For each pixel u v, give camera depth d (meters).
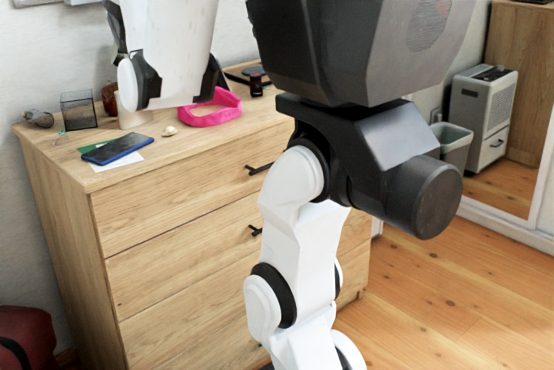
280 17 0.698
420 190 0.694
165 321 1.313
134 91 0.746
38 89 1.371
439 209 0.732
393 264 2.146
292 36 0.698
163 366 1.362
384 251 2.228
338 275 1.086
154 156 1.135
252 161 1.330
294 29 0.687
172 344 1.357
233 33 1.730
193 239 1.285
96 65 1.456
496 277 2.045
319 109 0.779
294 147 0.830
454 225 2.383
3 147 1.359
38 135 1.264
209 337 1.444
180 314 1.340
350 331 1.821
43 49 1.345
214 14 0.675
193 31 0.665
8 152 1.372
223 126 1.273
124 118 1.264
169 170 1.169
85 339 1.546
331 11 0.645
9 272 1.483
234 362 1.556
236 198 1.336
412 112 0.780
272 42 0.741
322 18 0.661
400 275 2.082
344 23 0.636
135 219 1.152
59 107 1.425
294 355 1.098
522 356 1.684
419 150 0.752
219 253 1.361
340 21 0.640
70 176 1.075
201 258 1.324
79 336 1.599
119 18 0.960
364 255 1.845
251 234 1.418
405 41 0.647
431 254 2.196
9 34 1.278
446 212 0.747
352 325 1.846
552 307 1.880
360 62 0.635
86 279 1.299
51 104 1.407
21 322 1.259
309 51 0.685
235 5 1.697
